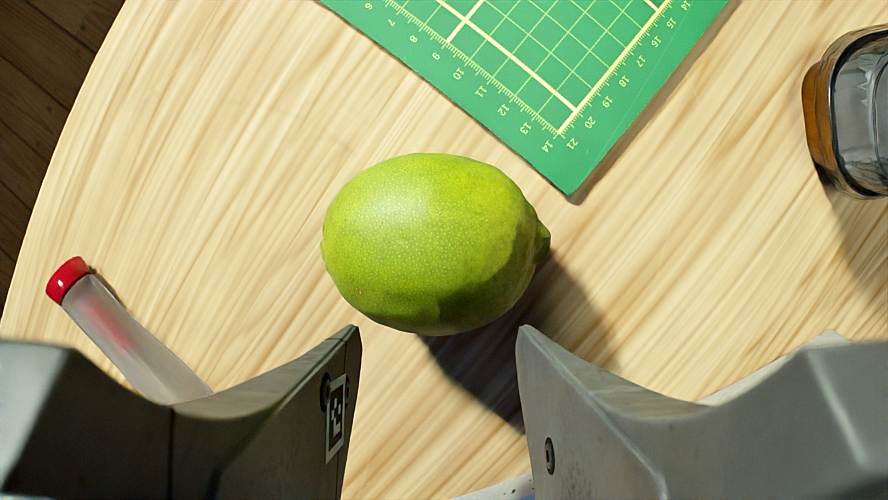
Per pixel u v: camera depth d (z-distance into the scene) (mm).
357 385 139
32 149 965
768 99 172
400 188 142
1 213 1011
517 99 176
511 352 204
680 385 205
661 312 197
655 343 201
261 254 199
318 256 198
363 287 146
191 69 181
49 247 204
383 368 209
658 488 53
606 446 71
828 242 185
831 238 185
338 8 170
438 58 174
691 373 204
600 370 95
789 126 174
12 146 964
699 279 193
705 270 192
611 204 187
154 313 209
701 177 182
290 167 189
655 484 53
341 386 117
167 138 188
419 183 142
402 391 211
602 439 72
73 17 883
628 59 170
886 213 180
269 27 176
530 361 124
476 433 215
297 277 201
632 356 203
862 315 193
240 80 182
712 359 202
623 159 183
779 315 195
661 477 53
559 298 198
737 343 199
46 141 958
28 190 991
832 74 140
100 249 202
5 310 215
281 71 180
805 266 189
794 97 171
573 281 196
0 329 219
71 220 200
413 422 215
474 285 141
